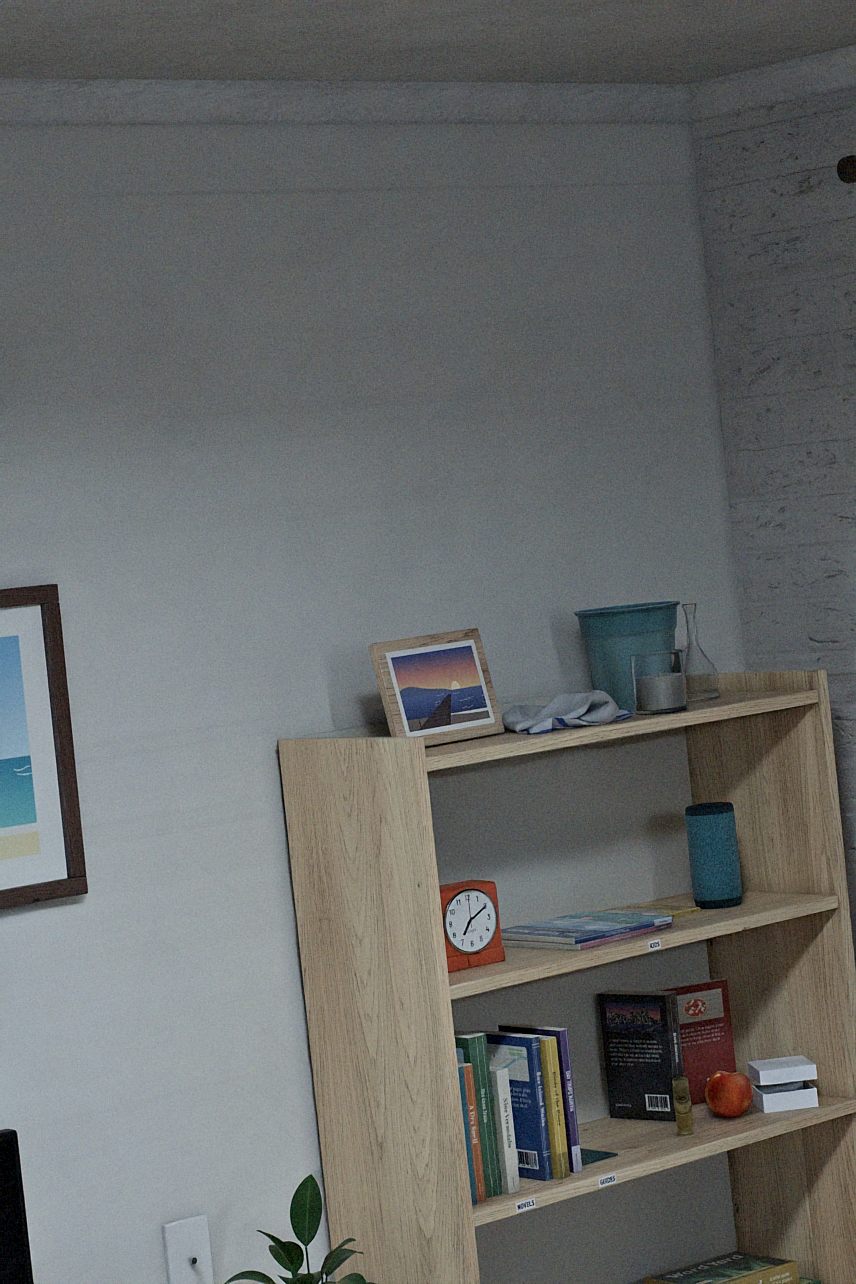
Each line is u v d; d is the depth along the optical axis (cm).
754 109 507.3
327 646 465.6
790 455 509.3
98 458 440.6
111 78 436.6
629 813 501.0
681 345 514.9
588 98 497.8
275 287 461.5
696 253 517.8
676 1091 474.9
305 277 465.2
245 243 458.3
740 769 501.0
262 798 457.1
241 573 455.9
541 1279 485.9
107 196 442.9
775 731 494.2
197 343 452.2
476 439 485.7
